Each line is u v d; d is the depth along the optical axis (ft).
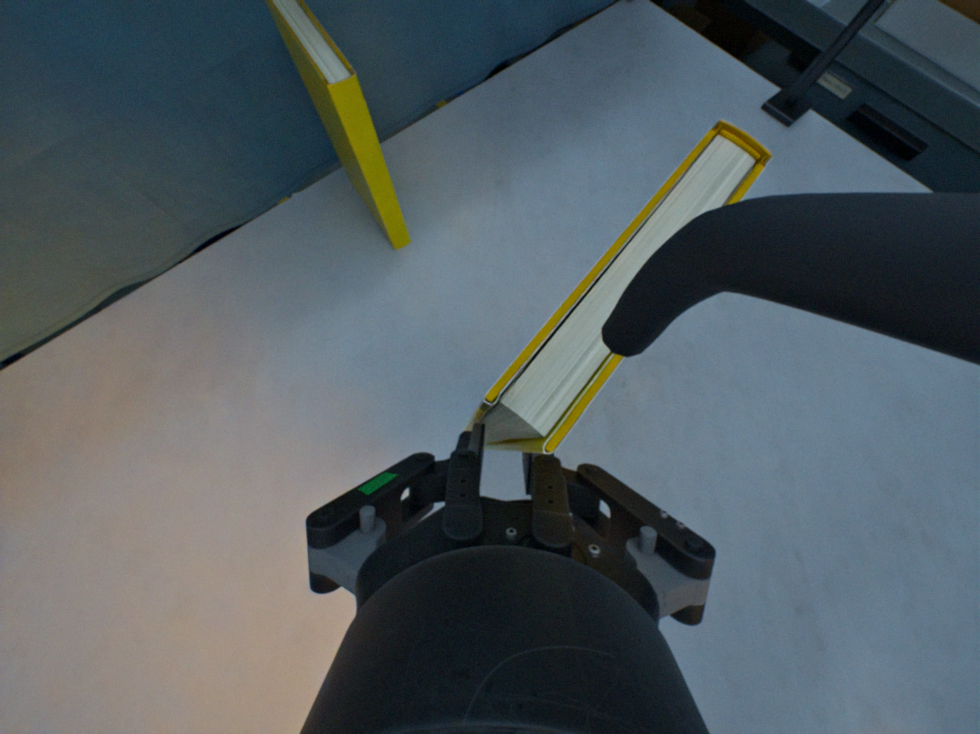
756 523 1.352
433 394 1.493
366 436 1.439
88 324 1.576
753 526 1.349
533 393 0.376
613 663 0.167
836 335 1.588
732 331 1.590
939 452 1.437
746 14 4.131
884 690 1.198
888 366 1.546
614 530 0.429
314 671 1.202
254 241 1.712
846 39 1.644
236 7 1.192
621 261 0.426
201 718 1.162
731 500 1.376
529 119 1.964
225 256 1.686
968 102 1.911
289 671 1.201
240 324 1.582
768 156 0.471
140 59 1.120
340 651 0.212
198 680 1.192
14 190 1.146
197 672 1.199
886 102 2.159
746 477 1.402
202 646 1.221
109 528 1.329
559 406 0.374
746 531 1.343
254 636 1.231
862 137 2.333
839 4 2.136
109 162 1.269
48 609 1.250
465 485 0.412
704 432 1.454
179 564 1.295
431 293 1.636
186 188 1.479
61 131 1.136
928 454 1.434
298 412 1.466
